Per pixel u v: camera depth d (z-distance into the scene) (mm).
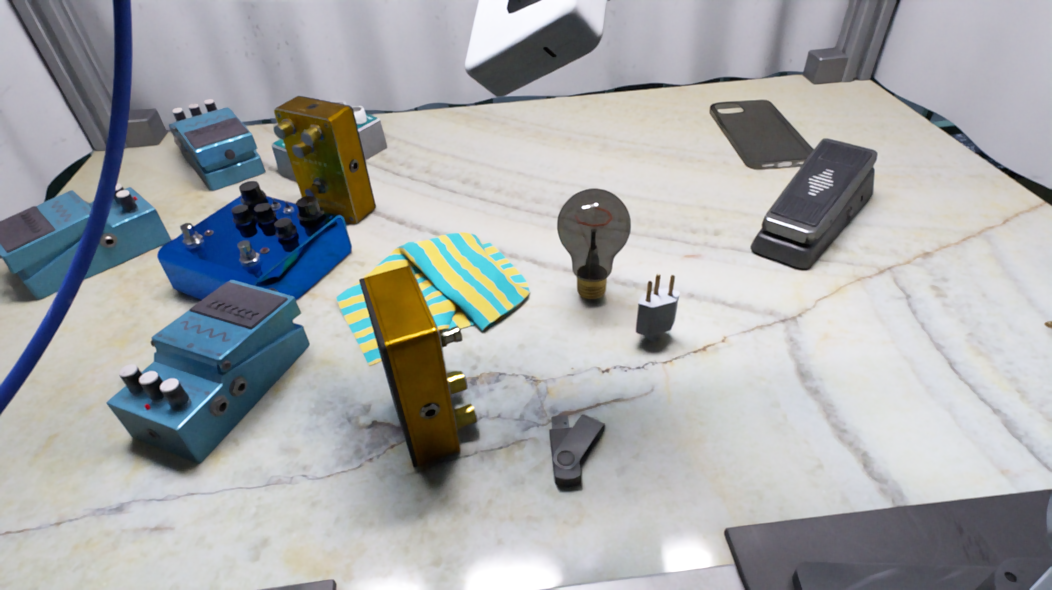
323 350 510
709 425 435
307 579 366
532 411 452
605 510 390
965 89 731
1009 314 504
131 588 368
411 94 854
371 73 833
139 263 615
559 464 404
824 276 551
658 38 853
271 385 480
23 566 382
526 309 536
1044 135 630
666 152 736
